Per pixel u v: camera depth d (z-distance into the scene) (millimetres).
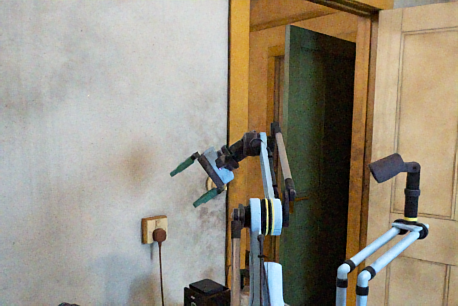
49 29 1114
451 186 1958
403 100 2038
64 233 1196
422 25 1951
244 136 940
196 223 1494
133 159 1310
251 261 720
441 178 1979
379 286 2178
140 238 1355
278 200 745
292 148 2502
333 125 2835
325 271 2945
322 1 1877
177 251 1454
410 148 2042
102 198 1258
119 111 1264
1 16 1040
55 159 1159
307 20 3392
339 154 2929
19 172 1104
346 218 3075
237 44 1506
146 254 1376
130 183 1312
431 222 2011
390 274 2153
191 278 1505
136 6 1264
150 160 1349
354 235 2298
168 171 1397
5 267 1106
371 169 924
